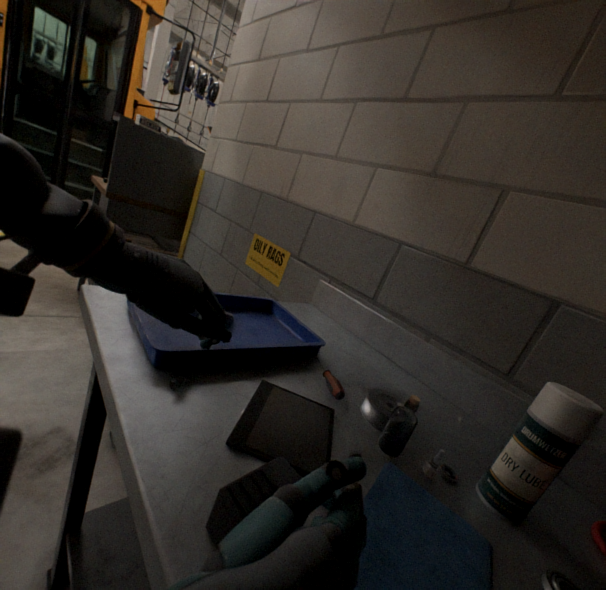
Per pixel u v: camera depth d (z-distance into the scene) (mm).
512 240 677
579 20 622
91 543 750
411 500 370
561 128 631
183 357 455
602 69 591
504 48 718
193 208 1910
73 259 236
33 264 191
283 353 599
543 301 630
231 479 318
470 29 778
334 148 1089
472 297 726
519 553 370
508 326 670
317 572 141
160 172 1832
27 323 1737
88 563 713
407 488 387
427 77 852
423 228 827
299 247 1180
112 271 260
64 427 1233
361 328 919
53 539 895
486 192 722
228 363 523
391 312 879
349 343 847
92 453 699
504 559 353
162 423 352
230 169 1618
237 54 1660
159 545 241
